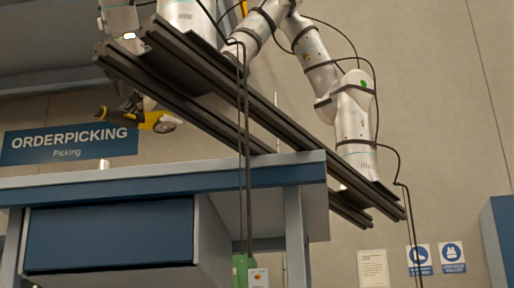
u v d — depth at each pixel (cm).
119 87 173.2
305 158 139.6
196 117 125.0
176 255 136.9
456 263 494.5
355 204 184.3
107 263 138.2
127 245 139.5
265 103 125.6
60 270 148.5
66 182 145.3
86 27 531.3
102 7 163.2
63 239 142.4
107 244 140.3
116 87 172.6
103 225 142.6
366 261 505.1
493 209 463.7
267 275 442.4
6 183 147.5
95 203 157.9
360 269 502.8
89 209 145.0
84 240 141.5
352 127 184.2
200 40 108.0
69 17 517.8
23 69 585.4
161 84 115.4
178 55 106.3
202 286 154.6
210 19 109.8
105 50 104.9
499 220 459.1
